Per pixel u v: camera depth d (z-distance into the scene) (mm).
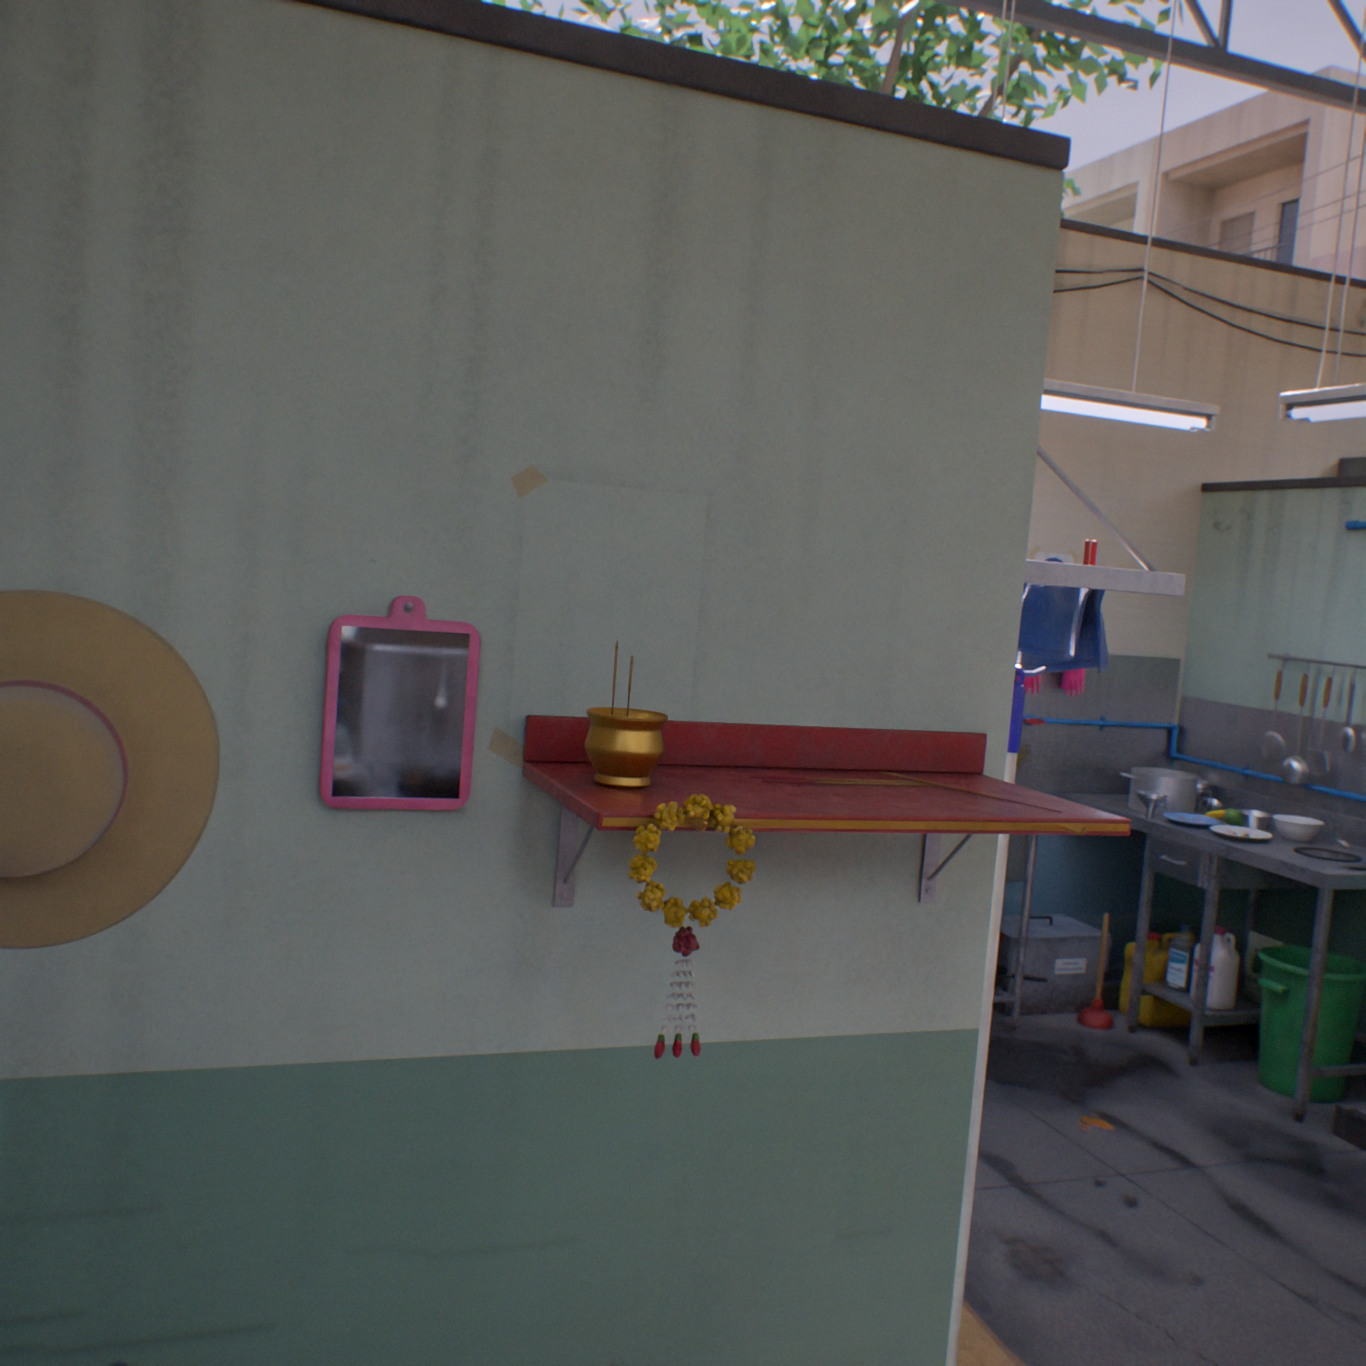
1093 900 5955
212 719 1387
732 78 1511
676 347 1531
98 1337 1413
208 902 1410
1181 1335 3124
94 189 1307
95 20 1293
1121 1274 3386
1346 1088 4887
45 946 1356
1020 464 1707
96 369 1323
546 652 1512
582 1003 1568
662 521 1545
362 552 1430
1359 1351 3118
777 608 1607
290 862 1435
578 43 1446
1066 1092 4616
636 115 1489
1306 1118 4558
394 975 1487
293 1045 1455
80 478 1328
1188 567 5961
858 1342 1750
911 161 1612
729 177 1534
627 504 1529
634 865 1226
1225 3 5797
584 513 1512
